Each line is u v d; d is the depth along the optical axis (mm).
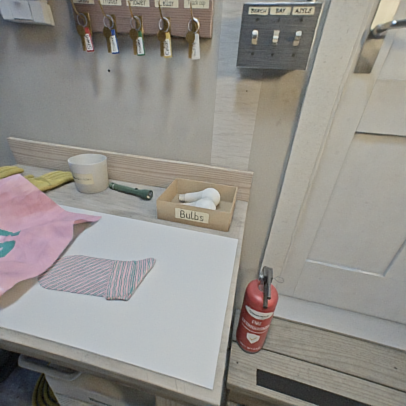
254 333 779
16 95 767
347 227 857
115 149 778
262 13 483
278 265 838
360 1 471
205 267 463
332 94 552
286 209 724
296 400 738
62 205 636
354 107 662
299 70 554
